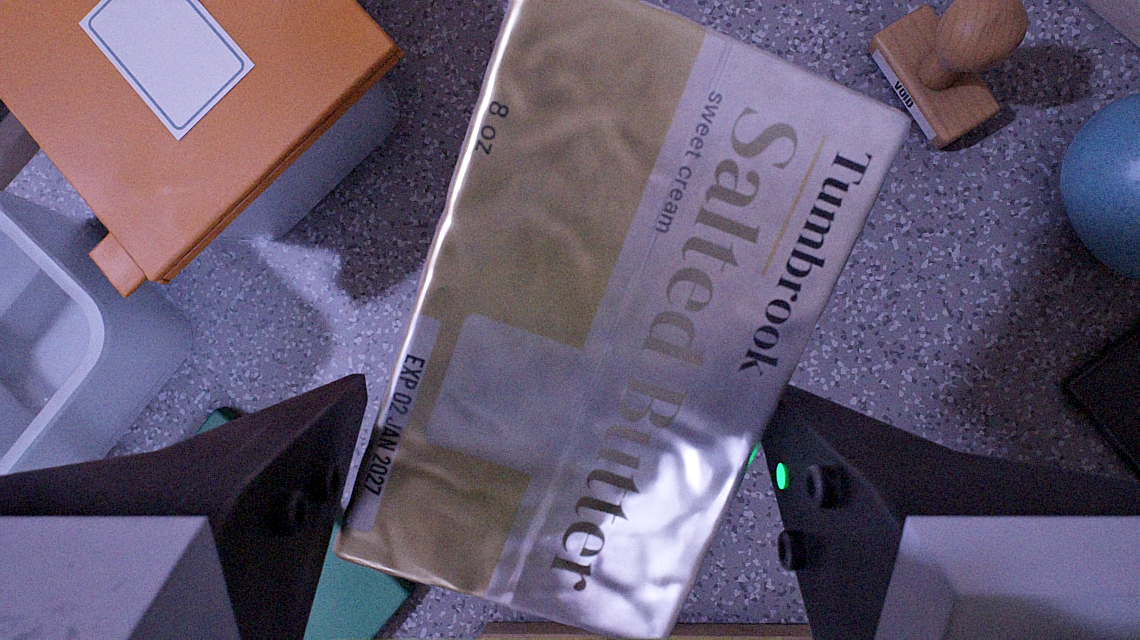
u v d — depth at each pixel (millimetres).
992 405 340
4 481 87
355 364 380
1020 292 341
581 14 98
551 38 99
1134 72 338
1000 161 344
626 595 124
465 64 378
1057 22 343
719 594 353
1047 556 73
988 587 69
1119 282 335
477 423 114
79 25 306
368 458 115
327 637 365
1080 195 307
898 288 347
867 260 350
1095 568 71
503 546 120
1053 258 339
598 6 98
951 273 345
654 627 126
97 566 71
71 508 82
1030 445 338
